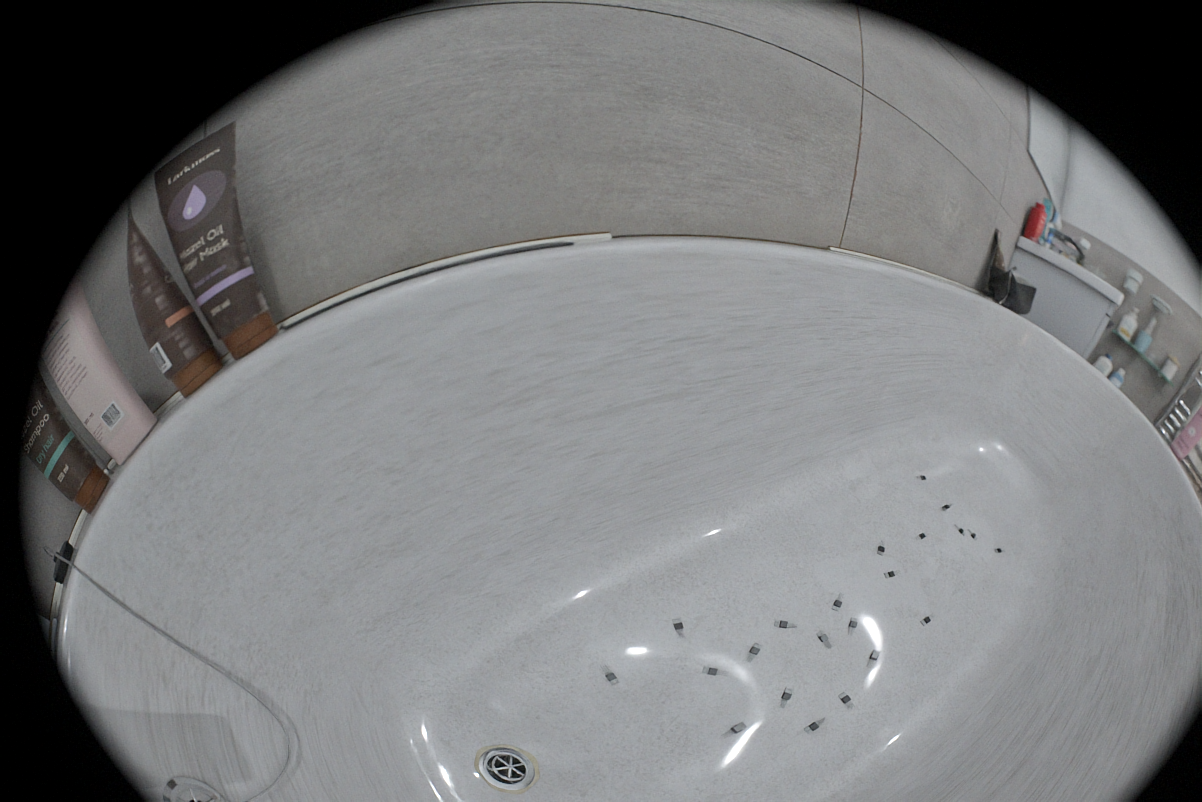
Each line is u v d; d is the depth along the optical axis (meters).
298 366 0.131
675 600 0.402
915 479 0.534
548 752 0.270
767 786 0.233
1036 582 0.343
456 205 0.148
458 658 0.336
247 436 0.127
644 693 0.324
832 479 0.527
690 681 0.333
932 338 0.422
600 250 0.186
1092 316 0.258
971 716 0.216
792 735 0.277
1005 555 0.408
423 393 0.199
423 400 0.203
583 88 0.081
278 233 0.087
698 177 0.186
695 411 0.344
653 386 0.297
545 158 0.138
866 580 0.407
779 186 0.206
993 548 0.421
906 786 0.170
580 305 0.211
